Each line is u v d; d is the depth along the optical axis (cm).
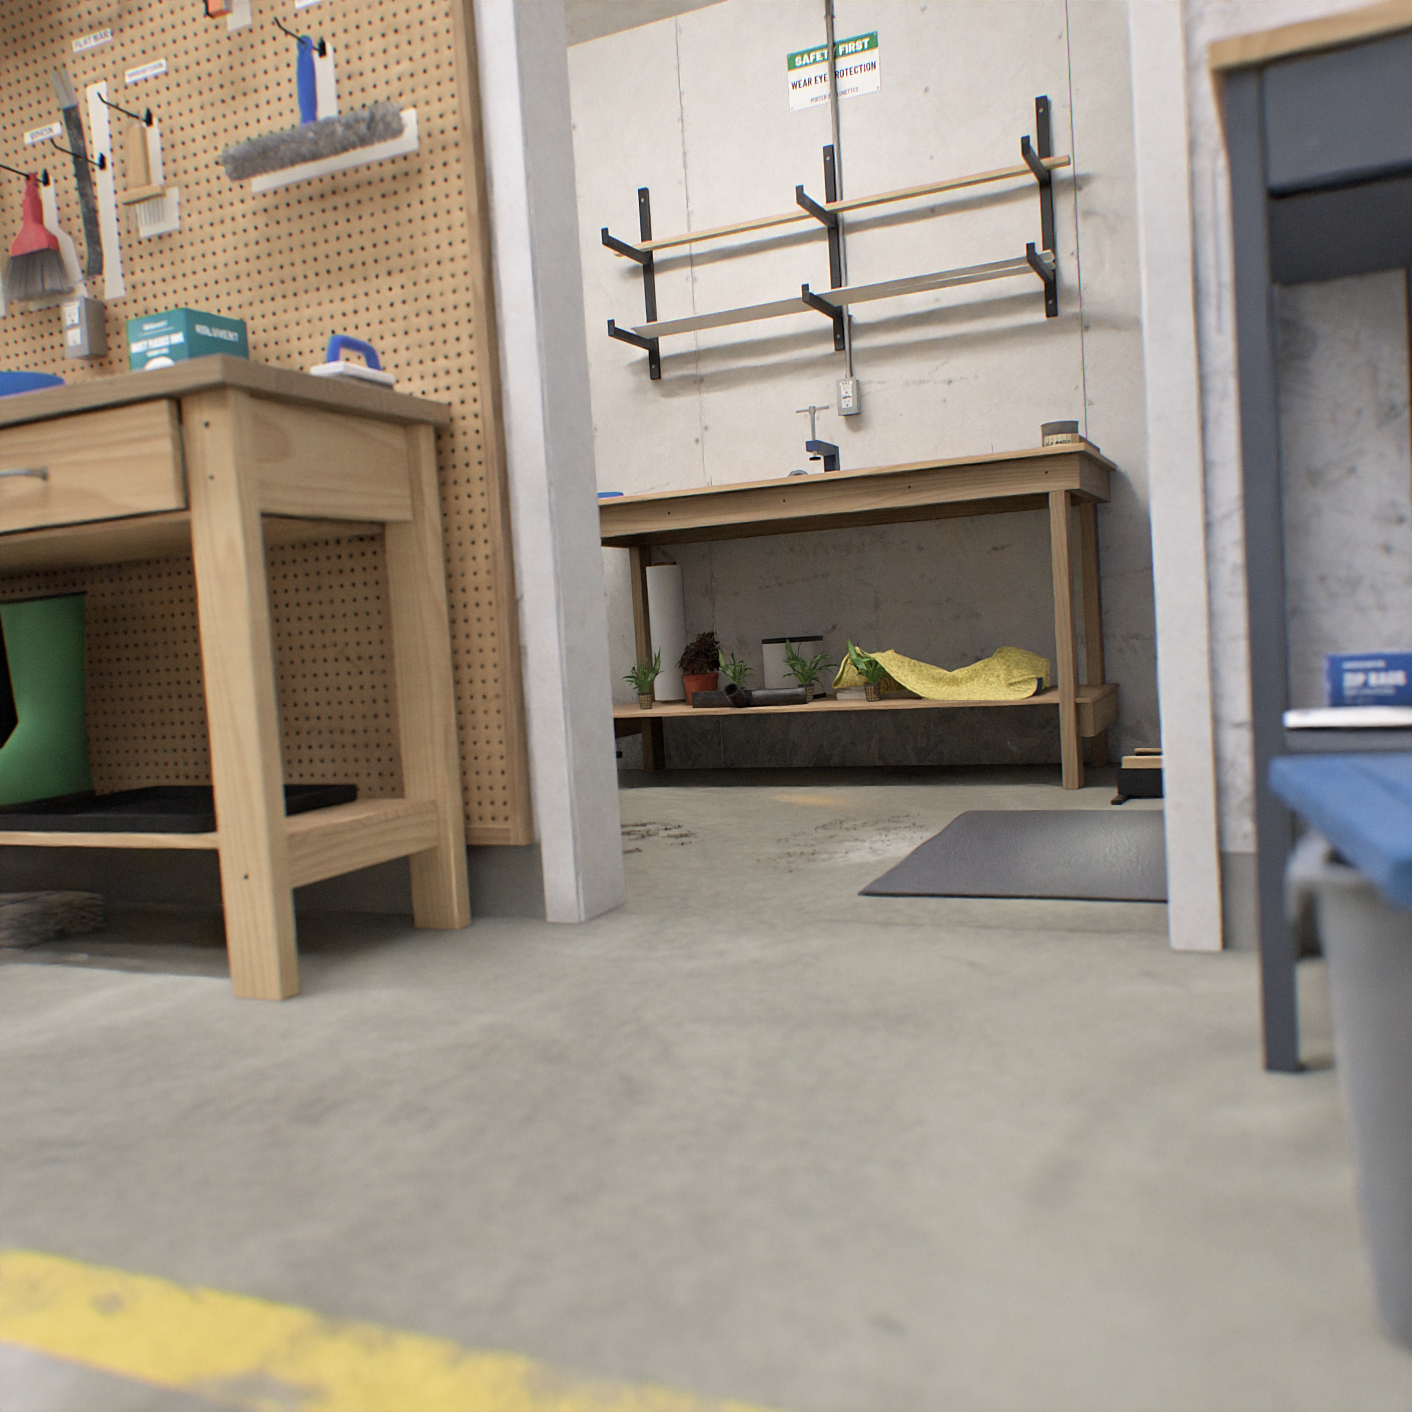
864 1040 142.3
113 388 173.7
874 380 395.8
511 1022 157.5
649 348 420.4
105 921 236.2
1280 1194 99.7
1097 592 365.4
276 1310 91.8
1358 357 157.5
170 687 242.1
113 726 249.3
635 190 424.5
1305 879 87.7
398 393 197.8
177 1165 119.5
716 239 413.9
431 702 208.8
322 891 233.9
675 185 418.4
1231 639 166.1
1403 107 113.2
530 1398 79.2
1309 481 160.8
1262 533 121.5
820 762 413.3
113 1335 89.8
